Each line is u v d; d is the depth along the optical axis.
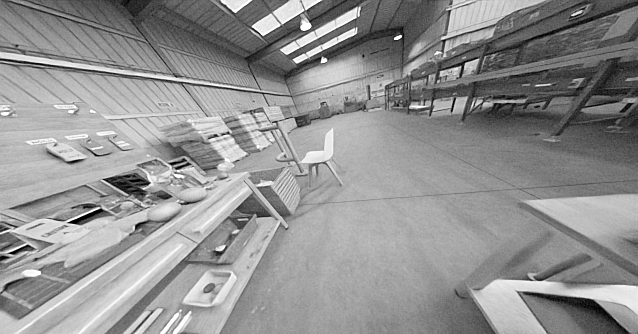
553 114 2.363
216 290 0.708
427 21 7.771
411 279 0.747
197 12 4.683
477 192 1.189
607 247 0.198
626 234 0.207
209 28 5.453
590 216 0.239
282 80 12.845
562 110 2.441
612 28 2.465
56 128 0.609
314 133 6.259
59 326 0.315
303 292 0.800
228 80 6.712
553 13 1.508
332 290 0.779
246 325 0.722
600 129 1.651
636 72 1.142
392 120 5.046
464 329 0.564
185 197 0.589
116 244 0.427
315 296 0.771
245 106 7.510
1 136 0.511
